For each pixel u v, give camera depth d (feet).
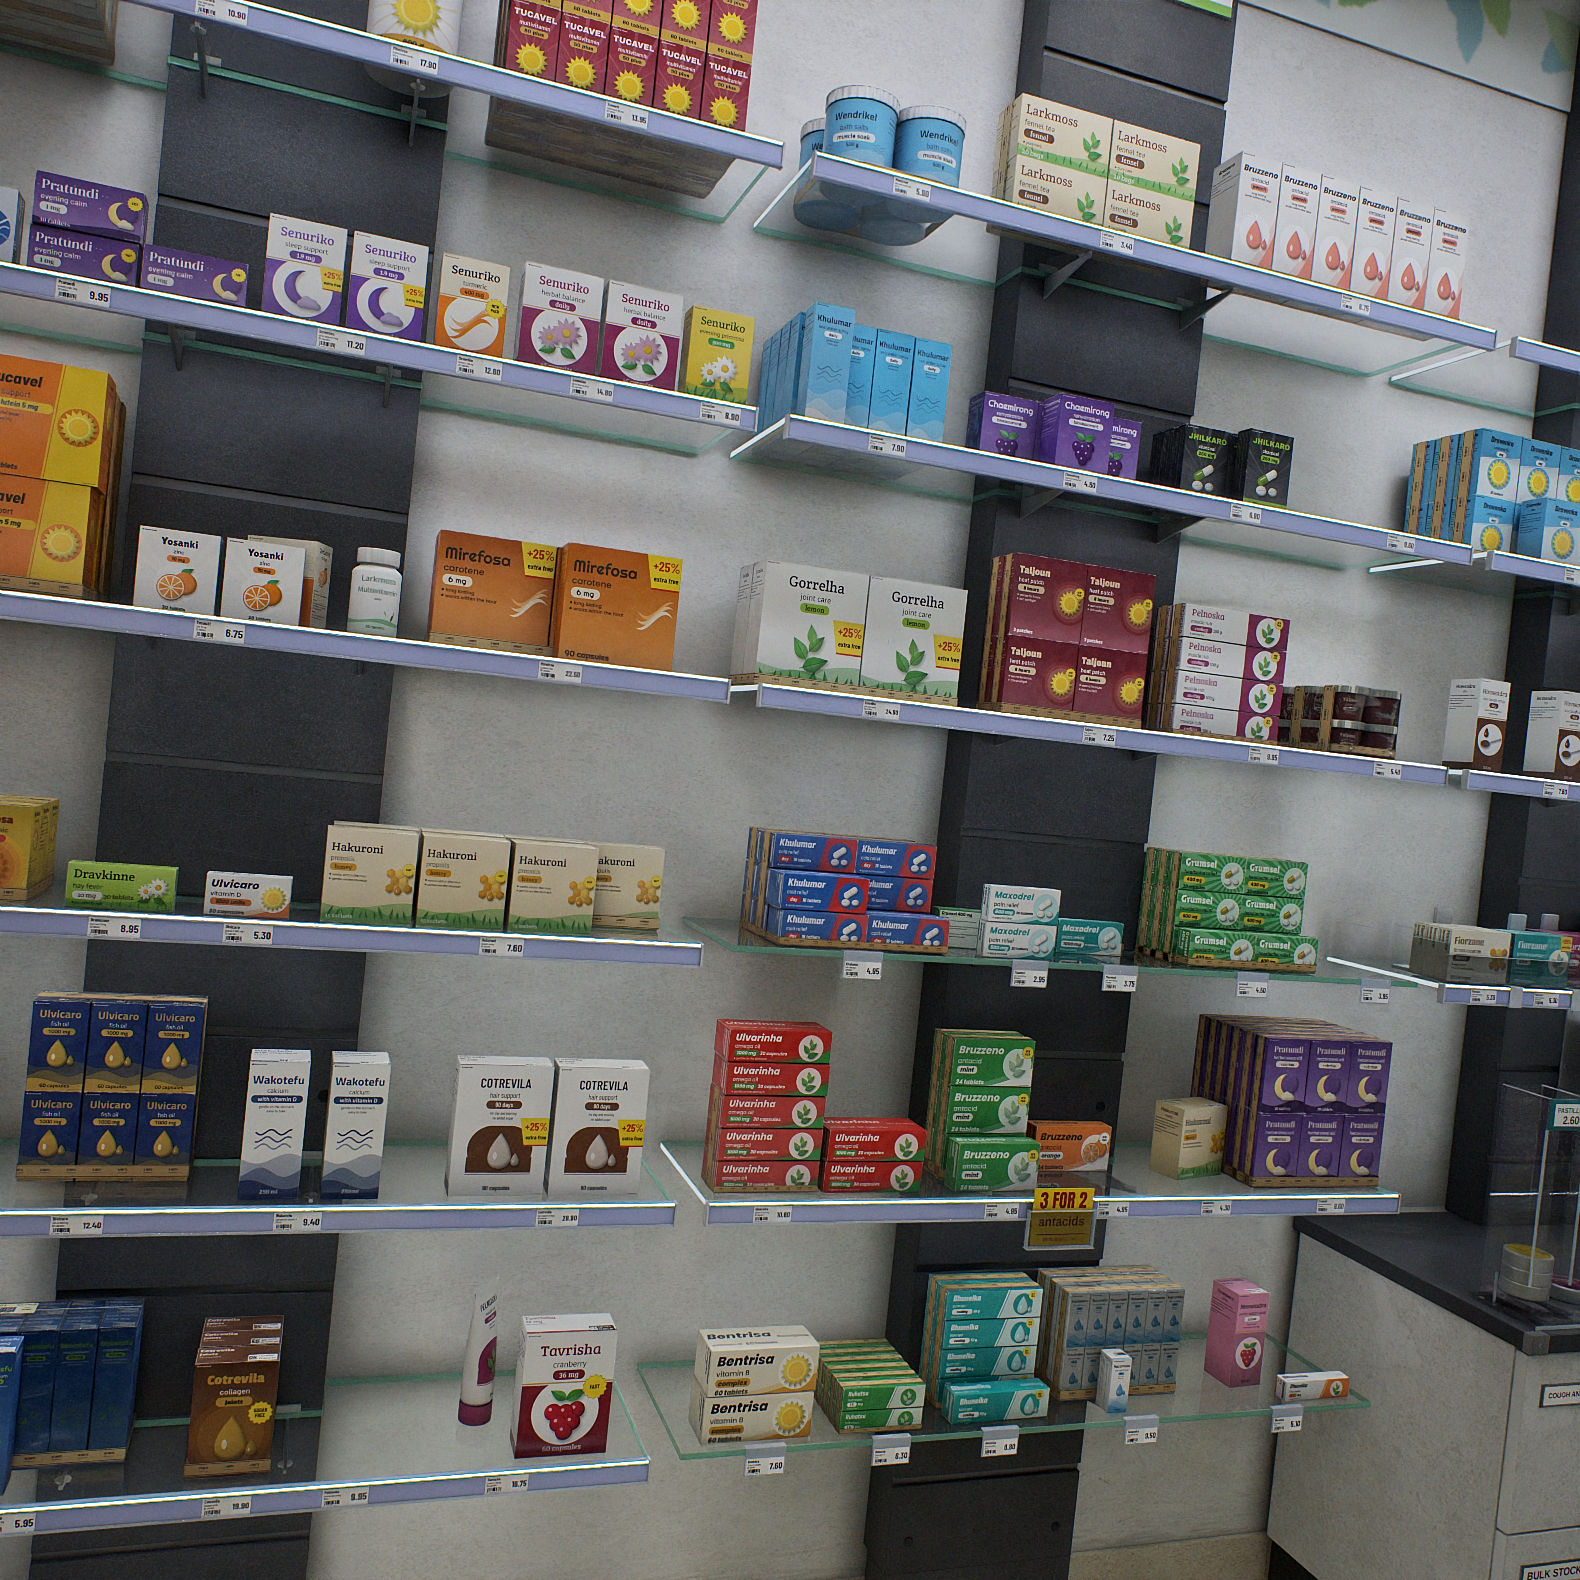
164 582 4.548
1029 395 6.067
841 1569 6.356
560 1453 5.123
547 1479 5.028
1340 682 7.034
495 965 5.680
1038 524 6.116
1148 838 6.700
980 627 6.085
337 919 4.763
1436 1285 6.204
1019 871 6.176
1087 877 6.295
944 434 6.227
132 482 4.922
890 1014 6.290
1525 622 7.286
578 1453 5.146
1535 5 7.198
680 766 5.898
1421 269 6.166
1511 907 7.205
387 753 5.493
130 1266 5.036
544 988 5.753
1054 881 6.239
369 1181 4.844
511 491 5.601
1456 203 7.119
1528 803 7.163
